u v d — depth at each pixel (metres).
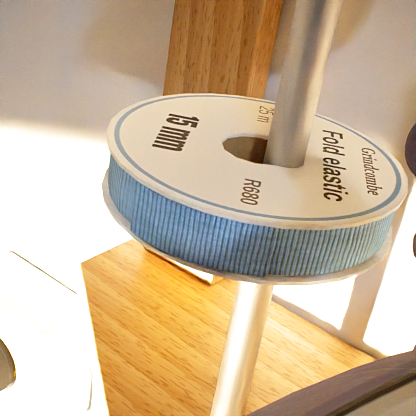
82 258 0.426
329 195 0.197
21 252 0.463
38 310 0.419
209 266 0.187
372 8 0.272
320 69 0.196
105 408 0.267
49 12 0.381
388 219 0.203
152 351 0.298
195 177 0.194
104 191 0.216
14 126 0.428
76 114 0.392
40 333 0.400
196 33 0.306
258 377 0.294
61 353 0.417
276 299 0.344
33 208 0.441
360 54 0.281
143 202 0.190
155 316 0.319
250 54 0.293
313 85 0.198
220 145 0.216
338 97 0.292
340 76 0.289
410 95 0.273
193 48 0.310
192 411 0.271
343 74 0.288
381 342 0.314
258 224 0.179
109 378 0.280
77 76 0.382
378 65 0.278
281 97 0.202
